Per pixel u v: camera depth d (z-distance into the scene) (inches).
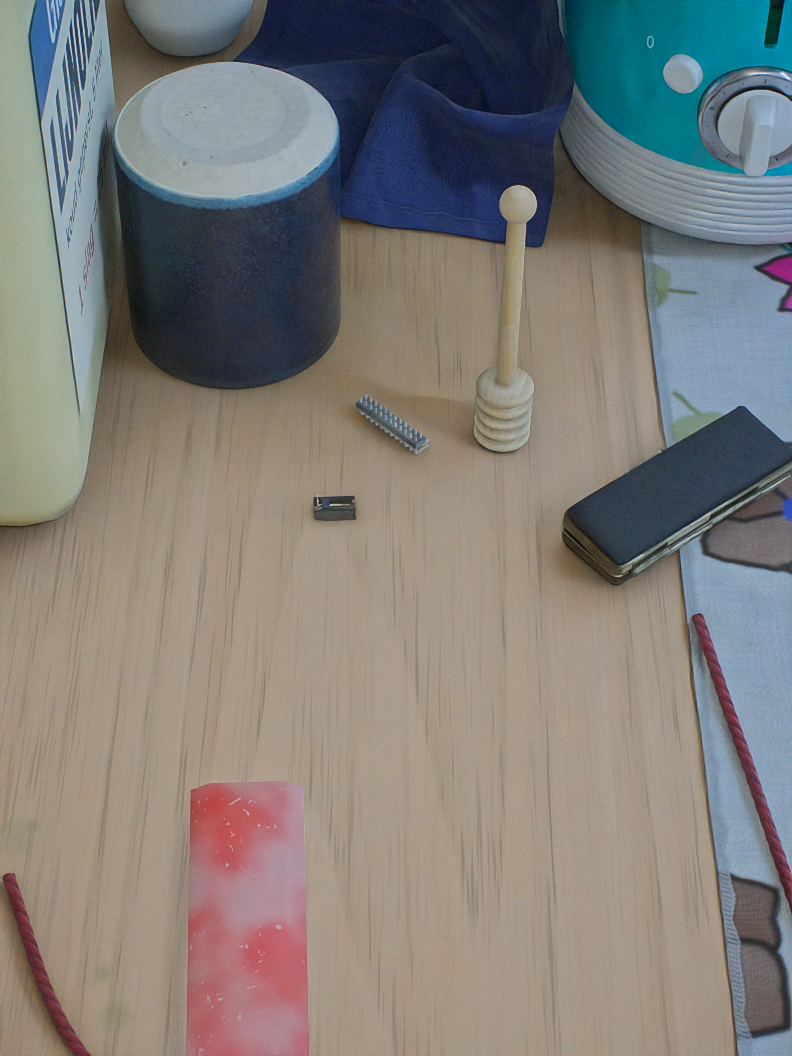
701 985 23.59
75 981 23.51
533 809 25.20
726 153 30.43
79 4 26.50
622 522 27.36
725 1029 23.22
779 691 26.42
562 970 23.70
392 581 27.66
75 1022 23.16
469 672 26.63
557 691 26.44
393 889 24.40
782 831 24.99
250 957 19.00
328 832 24.93
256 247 28.16
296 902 19.43
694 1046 23.07
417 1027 23.18
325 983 23.54
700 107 29.96
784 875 24.39
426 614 27.28
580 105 31.86
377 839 24.87
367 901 24.28
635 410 29.95
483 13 34.60
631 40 30.26
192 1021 18.69
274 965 18.95
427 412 29.86
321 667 26.65
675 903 24.32
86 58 27.19
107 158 29.40
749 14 28.92
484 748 25.81
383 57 35.62
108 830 24.90
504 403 28.57
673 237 32.52
